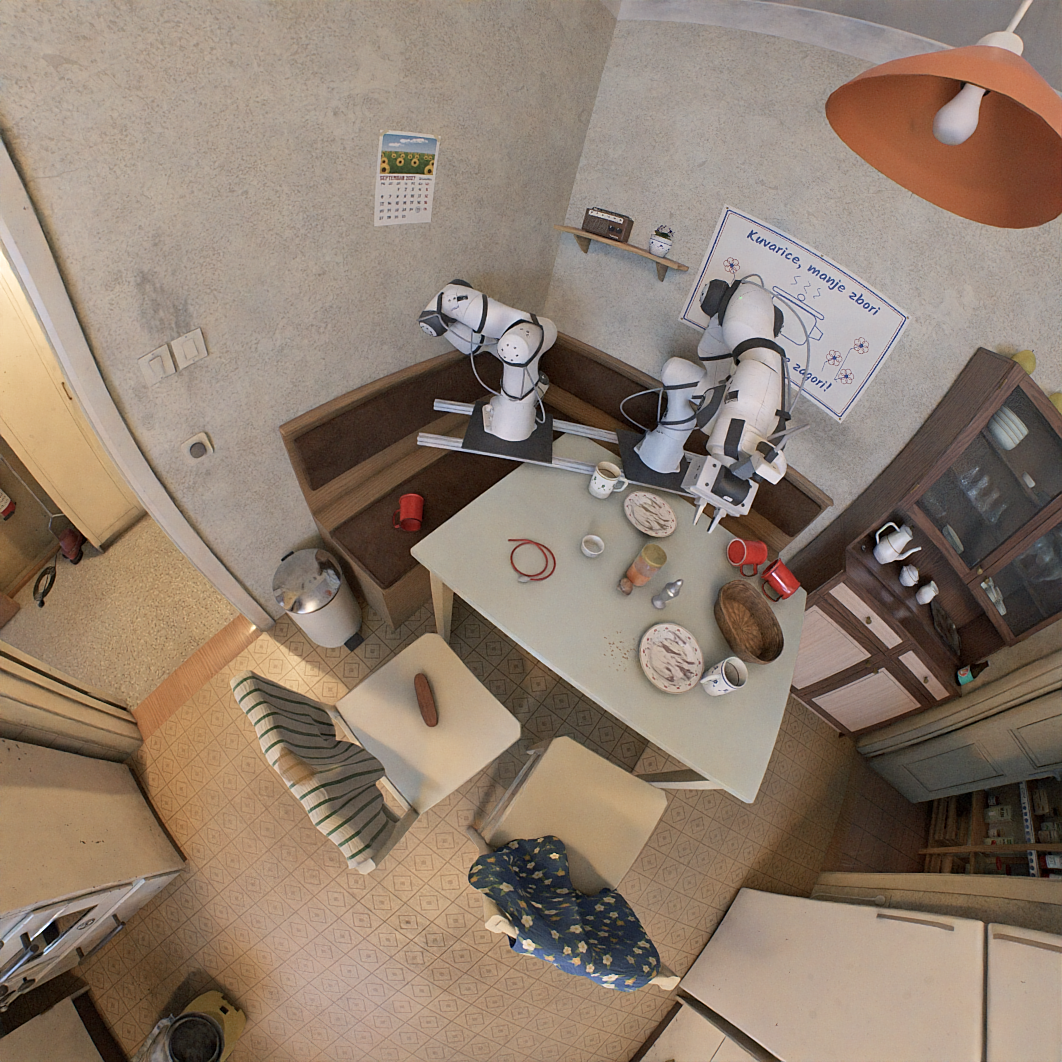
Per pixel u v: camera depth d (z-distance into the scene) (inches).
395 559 47.14
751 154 24.40
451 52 13.91
